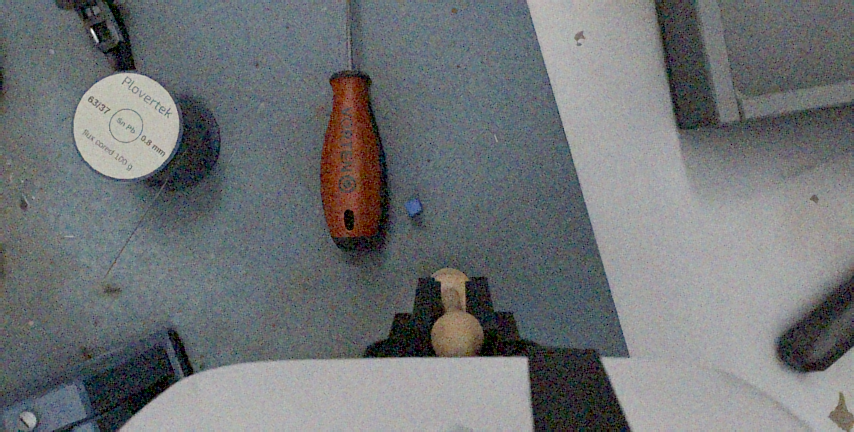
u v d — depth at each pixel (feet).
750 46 0.694
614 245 0.704
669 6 0.672
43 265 0.716
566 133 0.710
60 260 0.715
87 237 0.715
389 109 0.710
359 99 0.648
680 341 0.698
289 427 0.205
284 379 0.243
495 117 0.706
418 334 0.381
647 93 0.709
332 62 0.714
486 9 0.711
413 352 0.360
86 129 0.611
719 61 0.577
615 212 0.705
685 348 0.698
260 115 0.714
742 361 0.695
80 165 0.718
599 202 0.706
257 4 0.719
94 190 0.717
